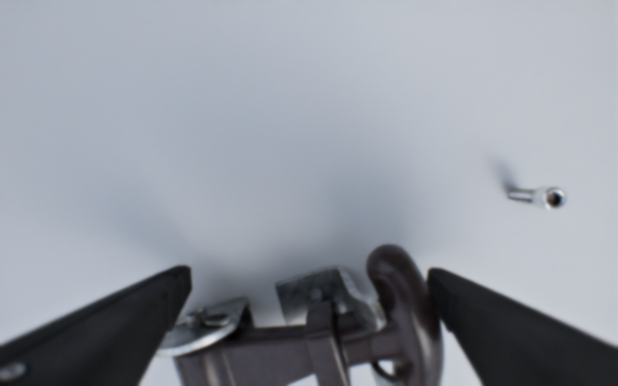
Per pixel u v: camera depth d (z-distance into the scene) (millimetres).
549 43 139
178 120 134
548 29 139
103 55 132
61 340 74
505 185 141
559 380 64
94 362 68
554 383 64
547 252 143
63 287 135
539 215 142
